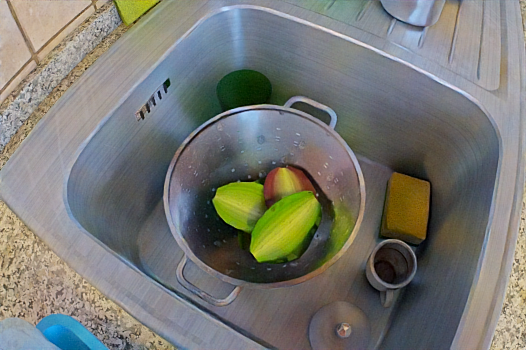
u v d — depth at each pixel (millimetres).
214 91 531
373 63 418
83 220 331
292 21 433
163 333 251
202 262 370
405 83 413
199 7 441
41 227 290
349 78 456
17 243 285
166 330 252
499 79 399
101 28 405
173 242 487
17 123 345
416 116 440
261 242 433
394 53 400
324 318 428
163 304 264
